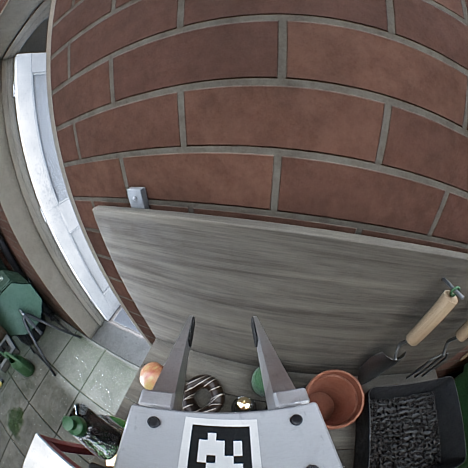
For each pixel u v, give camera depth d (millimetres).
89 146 237
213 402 347
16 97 379
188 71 161
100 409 765
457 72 80
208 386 380
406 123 140
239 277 270
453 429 150
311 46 125
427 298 216
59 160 265
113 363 1073
